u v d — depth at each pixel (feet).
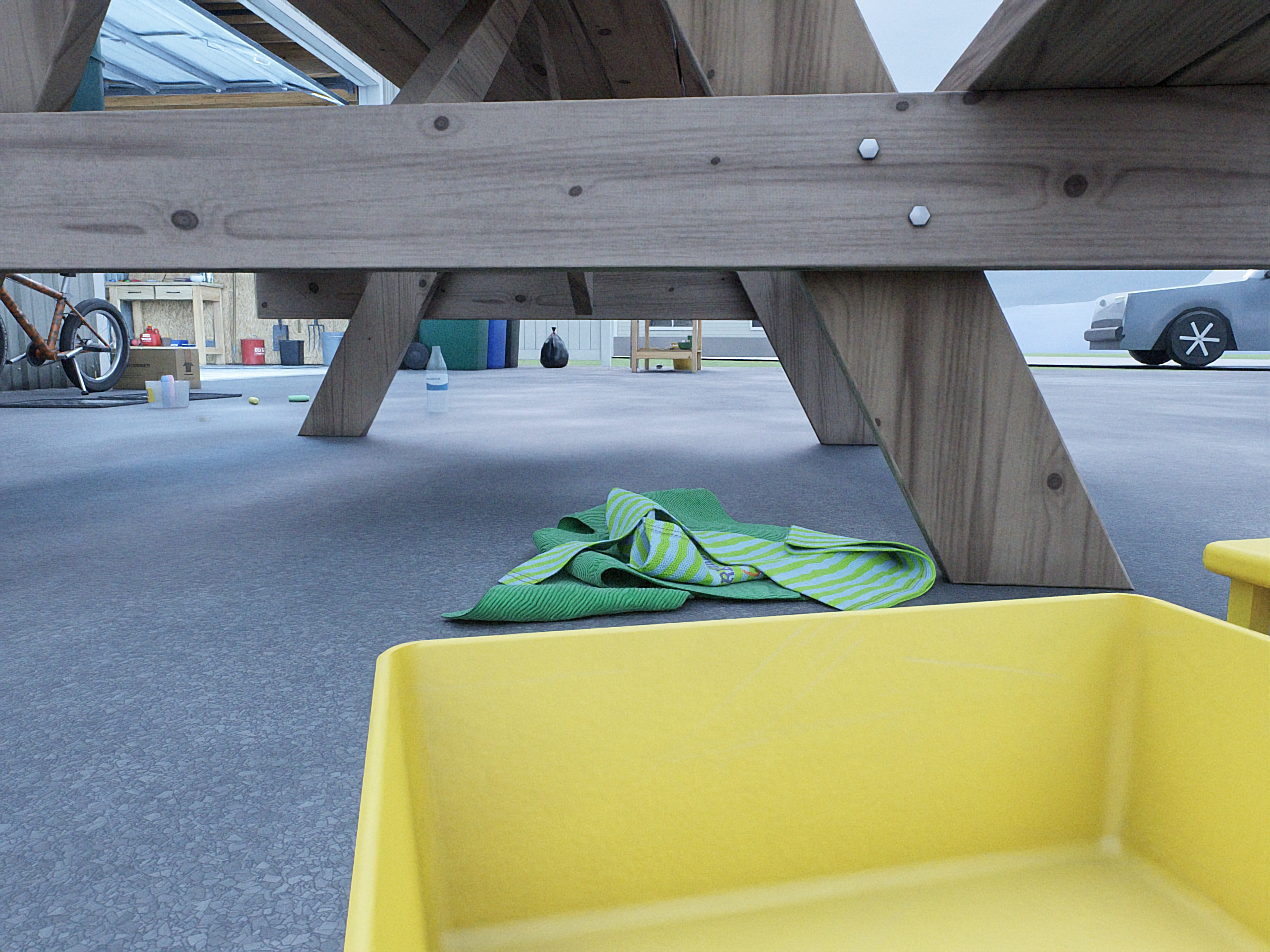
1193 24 1.769
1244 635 0.623
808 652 0.652
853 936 0.611
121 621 2.139
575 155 2.341
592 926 0.615
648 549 2.482
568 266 2.386
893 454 2.489
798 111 2.268
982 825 0.694
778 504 3.822
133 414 8.675
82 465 4.936
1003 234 2.257
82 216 2.508
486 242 2.398
